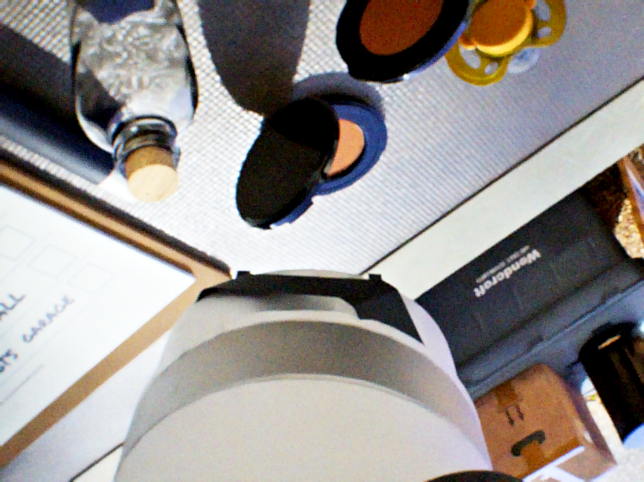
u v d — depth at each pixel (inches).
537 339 74.53
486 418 76.90
